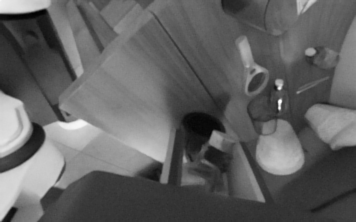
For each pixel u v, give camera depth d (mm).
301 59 438
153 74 287
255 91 411
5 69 716
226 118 443
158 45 264
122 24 601
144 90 297
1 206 348
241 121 476
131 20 606
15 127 425
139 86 289
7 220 415
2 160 395
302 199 603
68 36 893
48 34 687
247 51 325
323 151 639
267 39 351
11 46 678
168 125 367
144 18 245
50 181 466
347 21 424
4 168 395
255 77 400
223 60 333
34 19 635
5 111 474
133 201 57
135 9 593
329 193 585
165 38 263
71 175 1409
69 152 1282
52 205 65
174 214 55
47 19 674
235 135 504
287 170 504
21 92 783
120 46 243
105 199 57
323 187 596
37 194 416
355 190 754
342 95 618
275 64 405
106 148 1408
